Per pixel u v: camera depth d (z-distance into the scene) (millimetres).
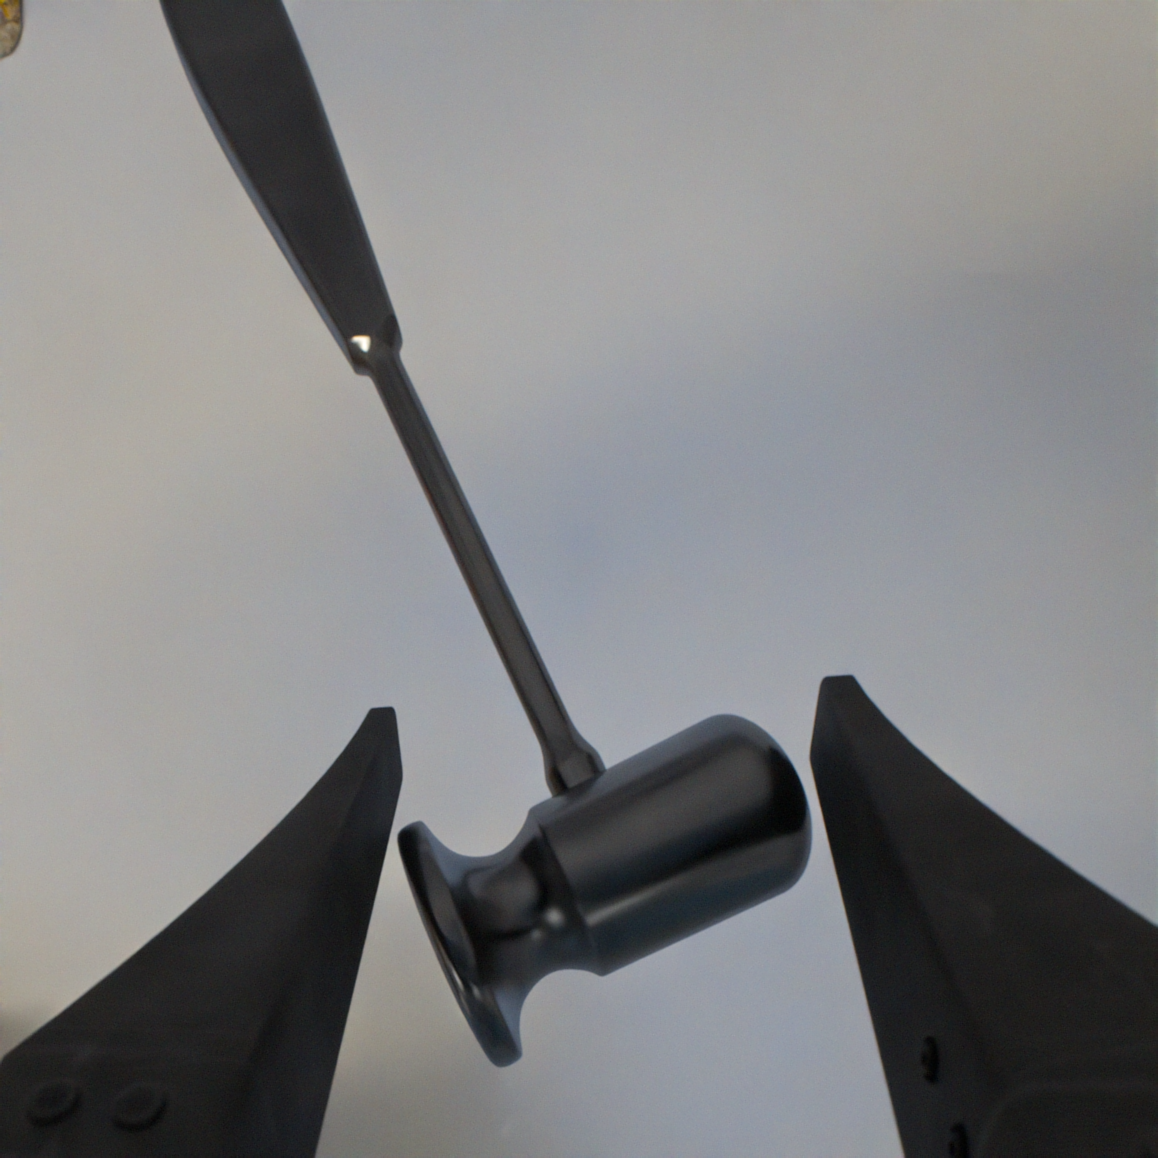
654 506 313
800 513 303
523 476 319
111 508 359
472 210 291
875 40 253
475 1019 126
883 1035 95
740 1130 404
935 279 271
